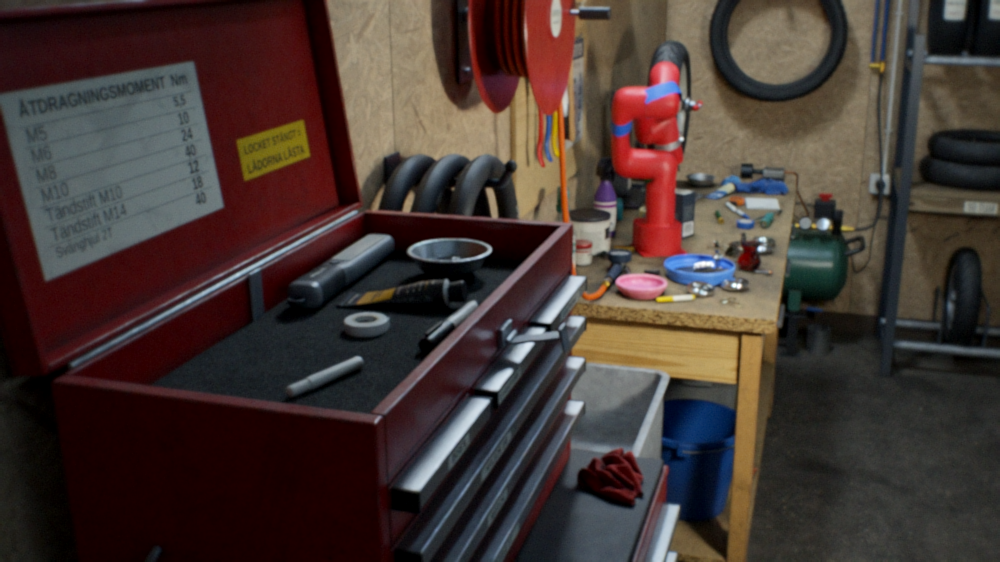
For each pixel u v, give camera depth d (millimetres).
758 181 3585
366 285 1316
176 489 876
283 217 1329
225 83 1217
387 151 1742
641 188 3623
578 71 2964
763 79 4542
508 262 1411
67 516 1039
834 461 3552
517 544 1249
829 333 4475
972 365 4380
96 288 992
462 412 980
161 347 1025
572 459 1493
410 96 1819
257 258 1212
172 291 1093
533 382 1195
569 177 2965
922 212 4512
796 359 4459
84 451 894
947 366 4371
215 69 1199
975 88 4301
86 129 987
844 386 4175
